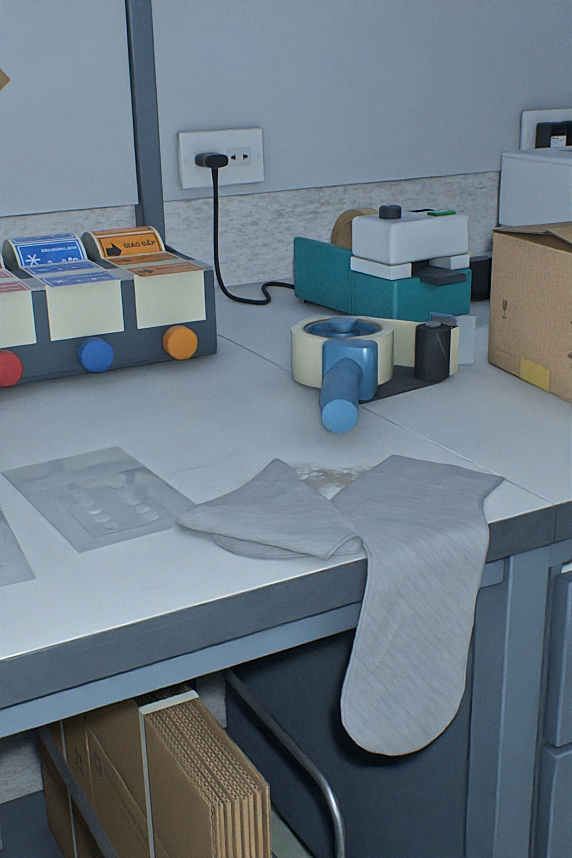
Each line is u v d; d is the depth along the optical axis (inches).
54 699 24.80
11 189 49.10
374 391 38.55
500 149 61.94
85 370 41.95
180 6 50.41
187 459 33.51
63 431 36.25
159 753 35.32
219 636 25.26
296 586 25.94
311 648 48.20
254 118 53.91
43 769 54.54
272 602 25.73
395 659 28.02
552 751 34.04
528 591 31.34
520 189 52.66
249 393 39.78
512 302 40.35
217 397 39.41
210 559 26.91
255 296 55.30
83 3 48.23
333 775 48.59
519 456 33.11
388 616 27.49
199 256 56.83
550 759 34.03
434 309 48.20
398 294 46.81
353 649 27.40
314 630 28.04
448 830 40.35
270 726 38.29
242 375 41.99
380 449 33.95
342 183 57.50
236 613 25.30
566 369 37.68
